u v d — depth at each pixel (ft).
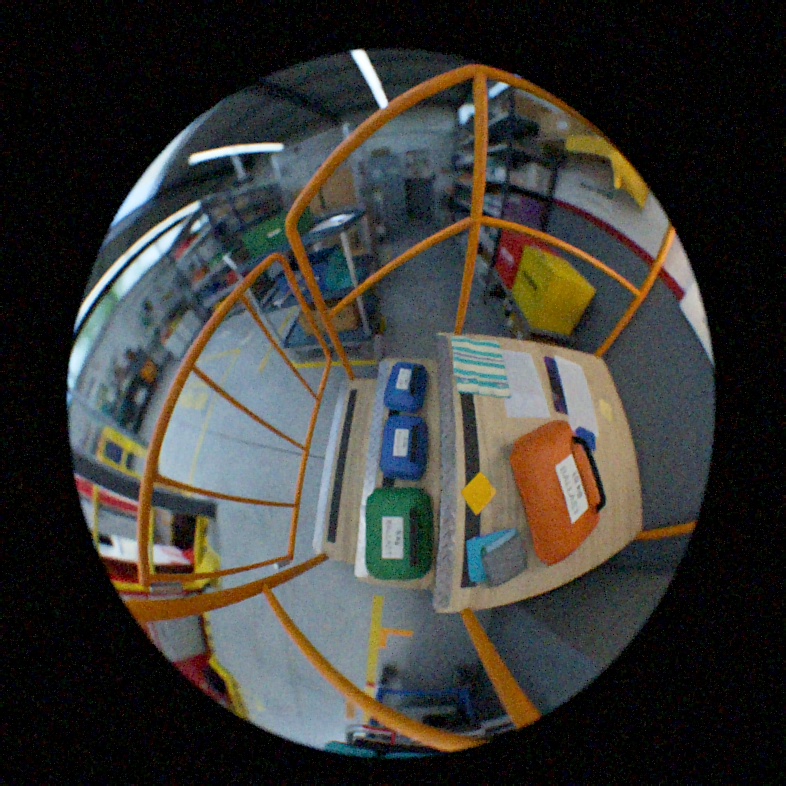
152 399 6.724
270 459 3.638
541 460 1.204
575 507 0.917
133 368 4.980
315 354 4.940
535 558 1.091
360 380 3.643
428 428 2.450
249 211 5.980
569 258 2.264
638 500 0.806
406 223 11.451
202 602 0.340
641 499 0.780
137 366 5.437
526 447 1.337
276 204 7.882
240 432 4.068
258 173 6.626
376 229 5.549
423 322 5.025
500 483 1.517
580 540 0.787
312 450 3.654
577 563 0.886
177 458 3.896
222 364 5.732
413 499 1.799
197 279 5.127
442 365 2.199
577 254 0.965
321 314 2.305
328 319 2.407
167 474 3.593
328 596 2.267
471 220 1.155
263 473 3.492
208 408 4.719
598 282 1.656
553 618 0.722
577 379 1.866
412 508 1.735
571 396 1.770
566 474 1.065
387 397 2.512
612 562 0.887
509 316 4.397
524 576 1.034
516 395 1.908
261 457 3.679
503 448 1.666
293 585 2.345
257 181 7.342
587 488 0.955
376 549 1.578
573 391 1.796
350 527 2.435
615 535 0.801
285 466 3.536
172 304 8.309
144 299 4.670
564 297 2.102
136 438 3.205
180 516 3.742
